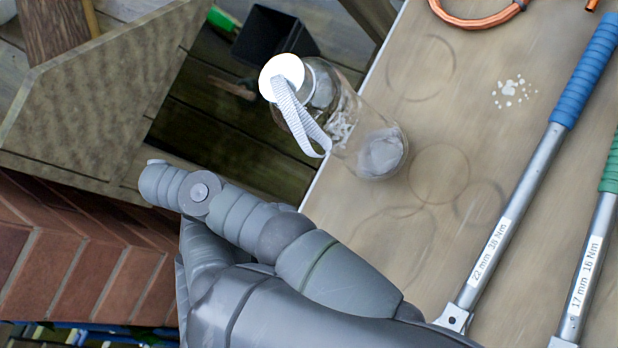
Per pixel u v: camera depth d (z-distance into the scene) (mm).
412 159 649
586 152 570
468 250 599
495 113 619
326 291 179
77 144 783
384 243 641
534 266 568
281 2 1512
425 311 604
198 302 189
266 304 180
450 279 601
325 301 178
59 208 854
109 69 776
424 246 620
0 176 863
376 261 640
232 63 1539
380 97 684
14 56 1019
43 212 793
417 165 645
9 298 723
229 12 1585
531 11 627
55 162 769
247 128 1468
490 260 568
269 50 1434
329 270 183
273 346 175
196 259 205
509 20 636
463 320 563
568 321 525
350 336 169
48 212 804
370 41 1367
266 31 1406
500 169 604
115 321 883
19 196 810
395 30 696
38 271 740
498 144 610
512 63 623
